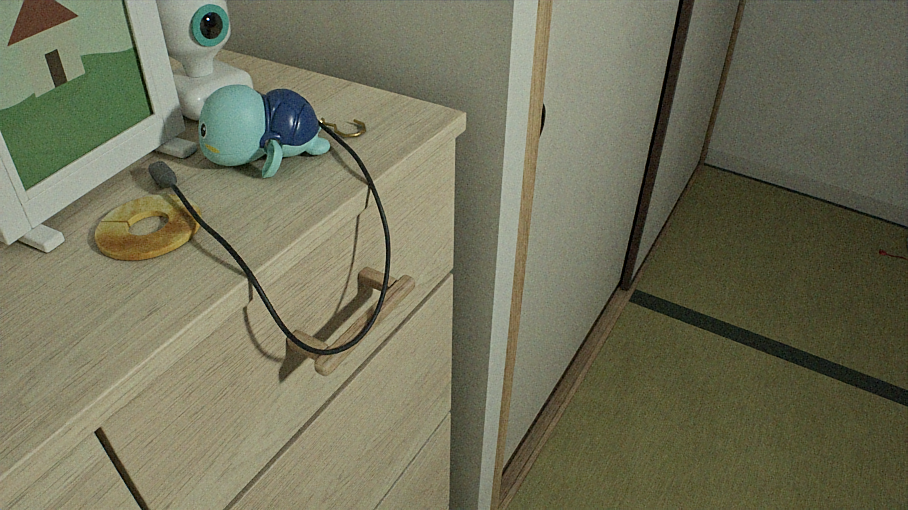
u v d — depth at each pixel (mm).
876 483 1279
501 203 655
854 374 1524
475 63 577
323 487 567
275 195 445
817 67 1939
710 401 1464
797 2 1866
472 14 550
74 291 365
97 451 321
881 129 1929
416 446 739
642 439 1382
